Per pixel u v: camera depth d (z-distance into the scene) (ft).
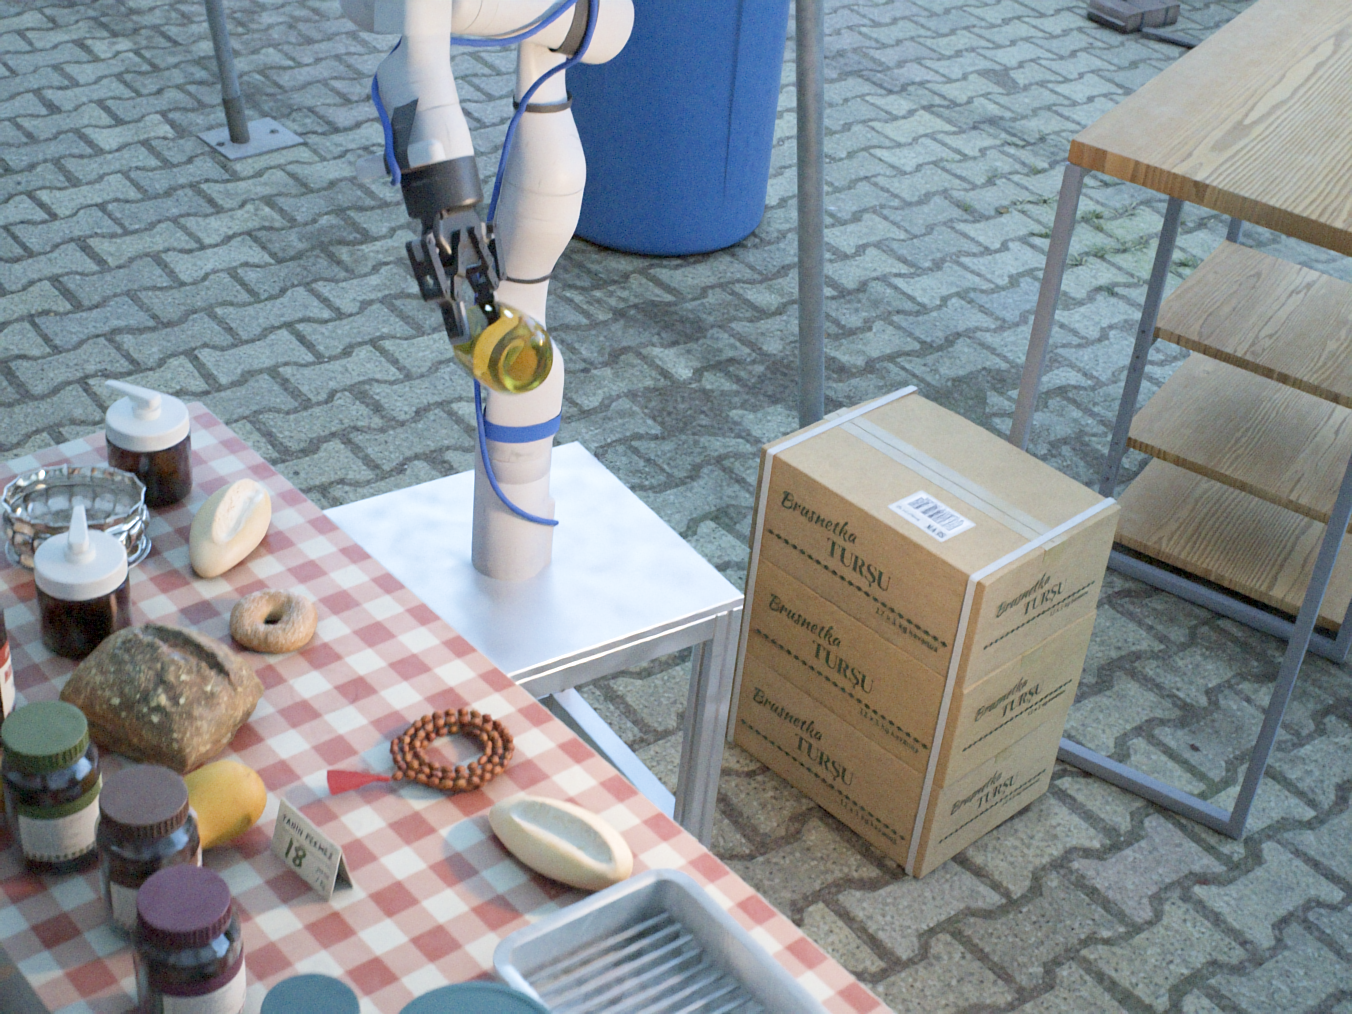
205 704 5.882
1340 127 8.995
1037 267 14.861
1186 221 15.773
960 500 8.834
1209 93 9.187
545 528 7.966
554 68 6.778
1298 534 11.653
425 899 5.576
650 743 9.959
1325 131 8.931
